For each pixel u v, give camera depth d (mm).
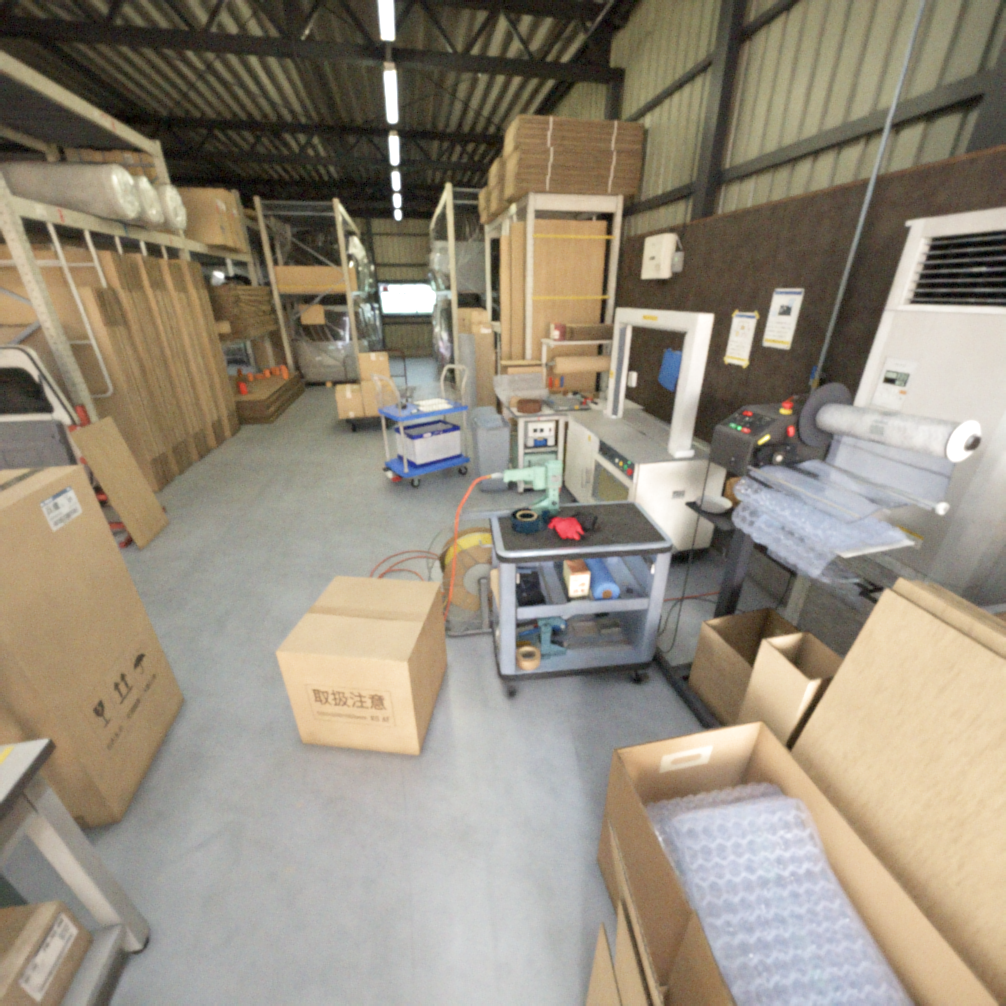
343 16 4265
